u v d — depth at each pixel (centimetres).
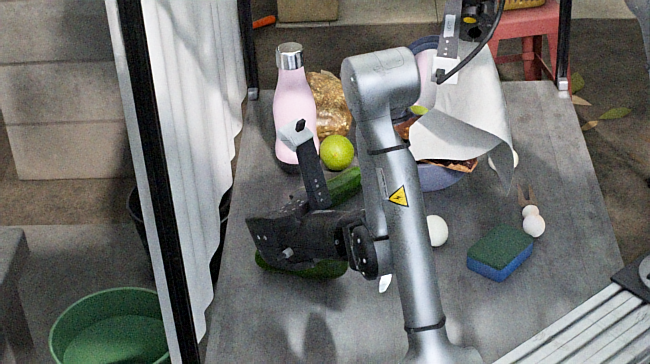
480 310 152.3
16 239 175.9
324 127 188.8
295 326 151.9
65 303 268.6
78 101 301.0
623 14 386.9
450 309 152.9
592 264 159.2
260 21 388.6
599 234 165.1
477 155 169.0
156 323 235.3
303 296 157.2
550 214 170.2
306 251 142.0
